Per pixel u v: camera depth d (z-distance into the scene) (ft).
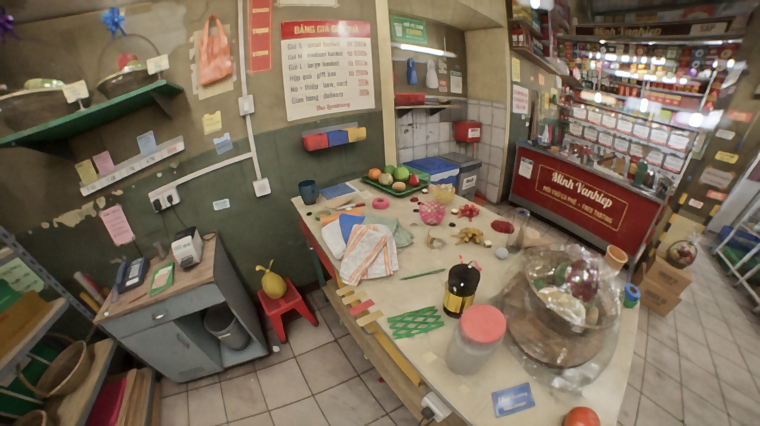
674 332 2.247
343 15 3.108
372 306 1.925
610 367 0.906
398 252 2.541
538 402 0.931
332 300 4.663
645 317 2.940
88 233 1.833
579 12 8.345
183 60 2.024
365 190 4.089
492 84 6.981
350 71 3.803
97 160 1.642
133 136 1.998
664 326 2.491
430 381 1.281
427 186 4.015
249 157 3.547
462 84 7.868
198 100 2.535
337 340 4.346
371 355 3.514
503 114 7.179
